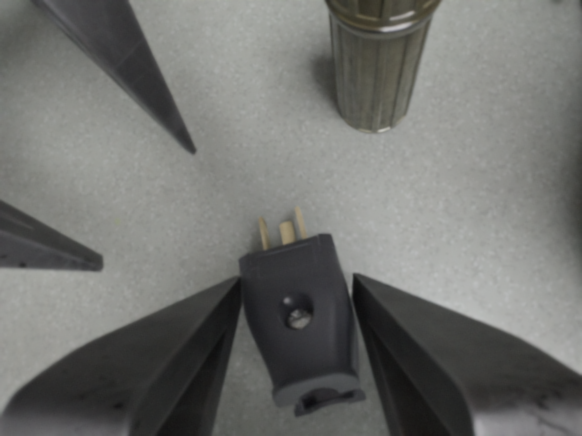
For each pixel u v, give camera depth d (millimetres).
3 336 181
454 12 186
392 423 110
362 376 161
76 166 192
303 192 178
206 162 185
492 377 73
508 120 174
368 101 154
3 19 213
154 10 204
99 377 76
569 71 175
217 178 183
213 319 112
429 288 164
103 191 188
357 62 132
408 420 106
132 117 194
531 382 71
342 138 180
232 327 133
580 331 155
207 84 193
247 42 195
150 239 181
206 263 177
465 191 170
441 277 165
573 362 153
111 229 184
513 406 68
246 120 187
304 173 179
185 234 180
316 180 178
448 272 165
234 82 191
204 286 175
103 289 180
